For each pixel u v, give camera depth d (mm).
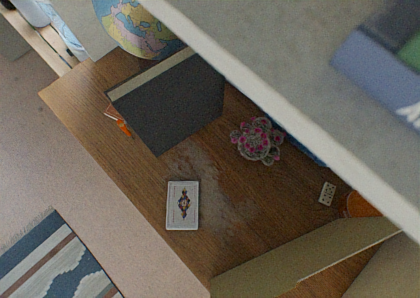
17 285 1179
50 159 1376
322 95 121
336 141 114
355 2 139
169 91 360
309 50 129
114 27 410
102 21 420
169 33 417
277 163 543
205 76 388
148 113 374
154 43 426
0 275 1192
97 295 1165
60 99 592
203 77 387
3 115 1460
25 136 1418
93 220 1275
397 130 115
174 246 491
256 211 511
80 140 560
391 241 475
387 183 107
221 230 500
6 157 1380
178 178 533
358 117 117
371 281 431
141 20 390
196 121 516
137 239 1246
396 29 103
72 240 1241
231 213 510
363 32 103
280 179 532
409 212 108
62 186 1330
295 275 287
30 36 872
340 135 114
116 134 565
